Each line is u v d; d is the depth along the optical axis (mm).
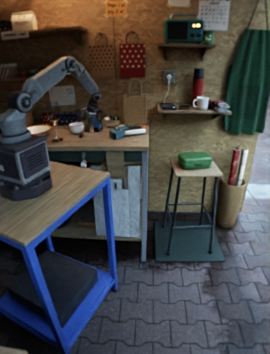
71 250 1850
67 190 985
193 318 1311
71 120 1739
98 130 1572
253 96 1660
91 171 1141
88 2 1498
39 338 1107
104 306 1405
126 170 1961
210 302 1400
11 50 1675
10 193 901
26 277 1294
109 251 1331
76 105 1846
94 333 1247
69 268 1362
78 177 1088
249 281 1519
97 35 1580
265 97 1660
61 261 1411
